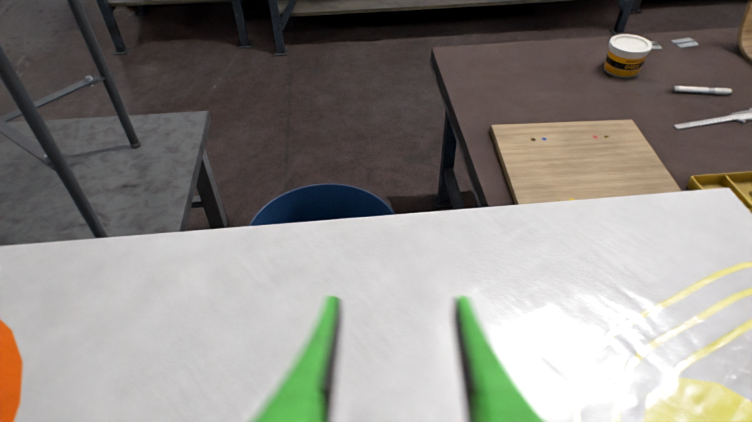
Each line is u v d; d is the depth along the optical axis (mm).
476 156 1190
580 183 1090
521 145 1187
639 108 1316
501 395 118
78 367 559
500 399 117
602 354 560
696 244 670
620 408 517
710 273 636
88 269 656
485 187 1114
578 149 1173
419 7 2703
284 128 2287
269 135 2252
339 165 2097
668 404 520
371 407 521
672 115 1292
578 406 519
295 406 117
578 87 1393
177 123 1533
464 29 2947
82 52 2816
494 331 582
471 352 134
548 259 655
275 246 679
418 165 2089
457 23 3003
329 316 150
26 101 918
